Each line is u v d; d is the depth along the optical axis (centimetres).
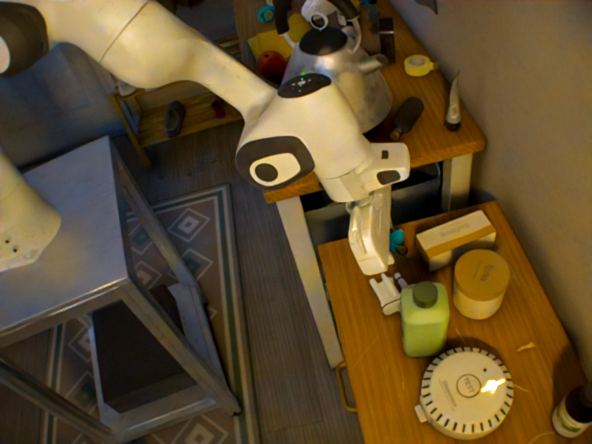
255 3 138.5
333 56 82.7
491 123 83.0
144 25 56.0
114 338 142.3
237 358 158.9
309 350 156.9
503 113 76.8
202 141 234.2
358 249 68.1
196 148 231.7
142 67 58.2
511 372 65.5
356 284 79.9
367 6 124.8
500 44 70.2
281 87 64.4
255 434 141.7
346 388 146.3
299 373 152.3
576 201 60.3
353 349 72.9
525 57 63.6
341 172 67.0
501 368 62.3
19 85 218.7
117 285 88.5
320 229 112.9
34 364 171.5
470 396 60.5
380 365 70.4
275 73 105.5
